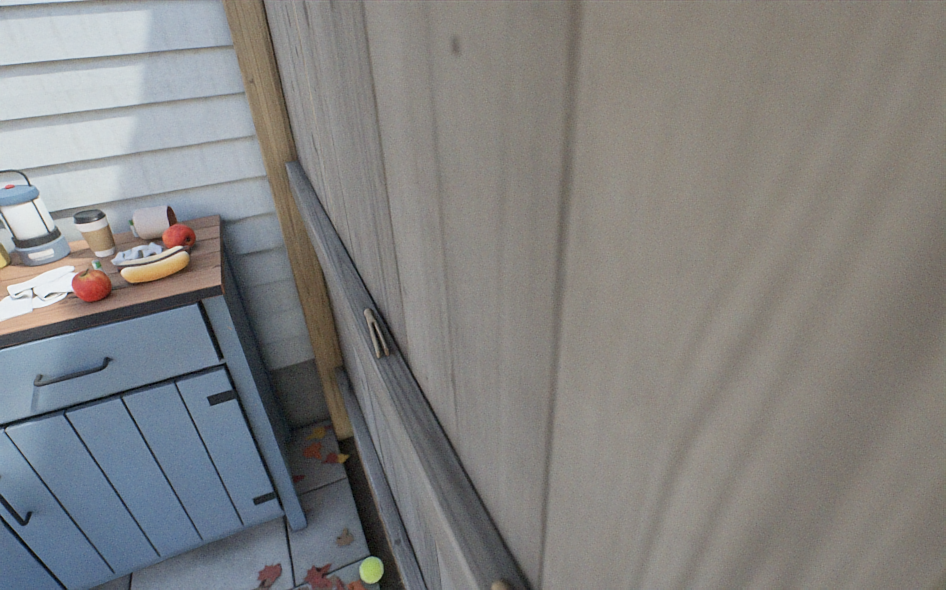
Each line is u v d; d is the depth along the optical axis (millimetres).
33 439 1033
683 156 133
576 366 216
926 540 100
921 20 80
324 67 614
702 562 169
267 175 1329
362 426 1471
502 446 338
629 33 139
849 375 106
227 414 1201
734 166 119
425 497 469
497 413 330
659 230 148
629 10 137
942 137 81
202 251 1187
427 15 269
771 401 126
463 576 389
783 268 114
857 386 105
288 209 1391
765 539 140
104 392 1049
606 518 226
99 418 1072
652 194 147
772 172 111
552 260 212
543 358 244
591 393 210
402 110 357
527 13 182
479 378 347
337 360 1703
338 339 1673
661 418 170
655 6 128
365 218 606
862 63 89
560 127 182
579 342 209
